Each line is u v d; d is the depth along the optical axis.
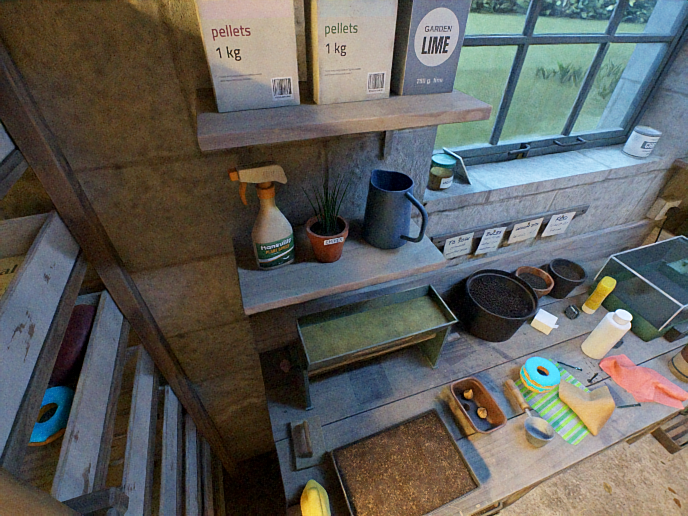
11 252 0.582
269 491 1.484
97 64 0.503
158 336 0.829
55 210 0.570
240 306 0.930
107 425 0.576
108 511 0.318
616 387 0.980
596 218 1.254
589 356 1.057
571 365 1.028
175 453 0.890
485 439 0.867
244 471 1.543
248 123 0.434
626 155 1.172
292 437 0.850
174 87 0.556
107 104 0.540
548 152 1.157
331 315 0.856
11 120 0.464
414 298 0.922
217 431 1.265
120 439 0.729
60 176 0.530
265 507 1.438
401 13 0.490
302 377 0.837
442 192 0.946
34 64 0.479
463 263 1.151
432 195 0.932
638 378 0.981
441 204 0.937
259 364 1.133
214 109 0.477
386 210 0.686
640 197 1.266
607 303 1.201
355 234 0.788
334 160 0.741
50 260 0.521
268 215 0.614
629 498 1.472
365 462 0.787
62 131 0.542
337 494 0.770
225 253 0.802
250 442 1.485
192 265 0.793
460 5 0.481
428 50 0.508
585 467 1.570
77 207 0.569
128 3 0.472
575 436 0.871
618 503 1.458
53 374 0.595
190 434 1.065
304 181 0.750
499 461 0.827
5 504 0.226
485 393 0.918
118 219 0.665
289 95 0.483
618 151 1.202
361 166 0.774
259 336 0.999
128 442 0.658
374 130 0.474
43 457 0.520
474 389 0.950
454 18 0.490
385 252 0.739
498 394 0.962
